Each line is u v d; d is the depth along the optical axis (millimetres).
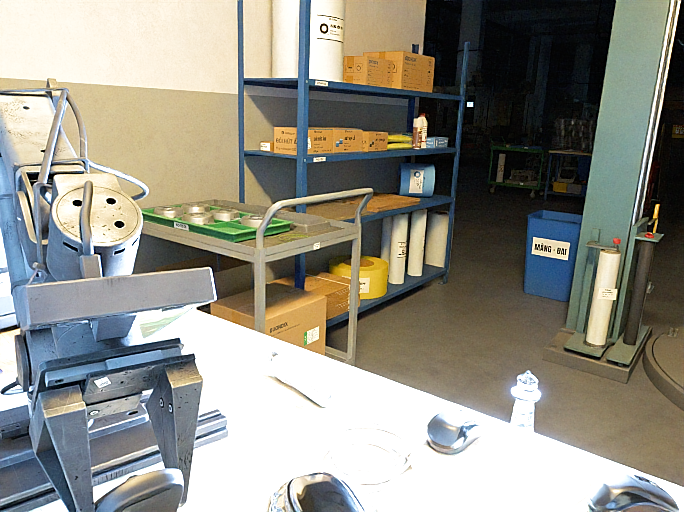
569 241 3884
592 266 3006
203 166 2766
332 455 706
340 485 498
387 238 4008
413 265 4063
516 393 704
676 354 2974
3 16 1936
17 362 623
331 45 2737
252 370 926
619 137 2896
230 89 2815
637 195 2930
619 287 3038
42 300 337
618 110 2876
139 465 659
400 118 4196
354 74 3187
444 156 15644
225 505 609
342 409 816
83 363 386
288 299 2284
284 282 3277
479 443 746
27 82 2038
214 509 602
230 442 724
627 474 628
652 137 2997
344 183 3765
